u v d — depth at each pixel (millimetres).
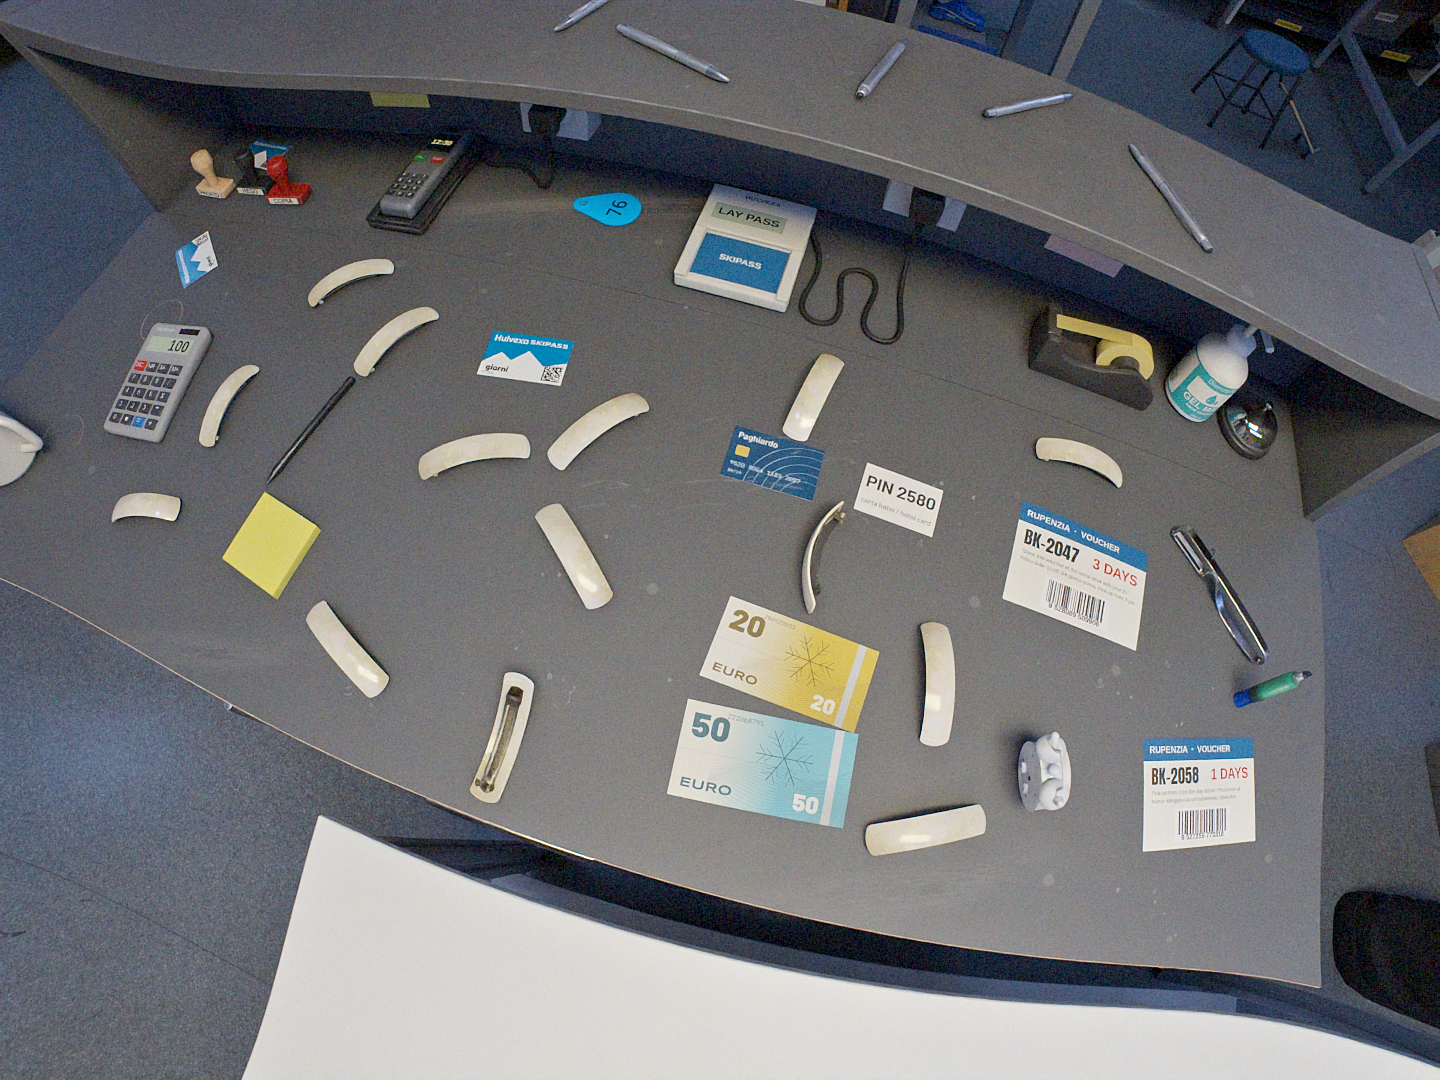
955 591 635
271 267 728
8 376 1599
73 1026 1032
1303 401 746
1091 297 799
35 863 1131
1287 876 541
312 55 545
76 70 602
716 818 544
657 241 770
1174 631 637
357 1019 420
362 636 574
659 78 534
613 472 654
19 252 1793
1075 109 584
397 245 748
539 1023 439
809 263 775
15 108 2081
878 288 769
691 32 571
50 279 1757
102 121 638
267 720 535
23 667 1285
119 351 669
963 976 1049
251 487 617
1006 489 682
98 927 1099
